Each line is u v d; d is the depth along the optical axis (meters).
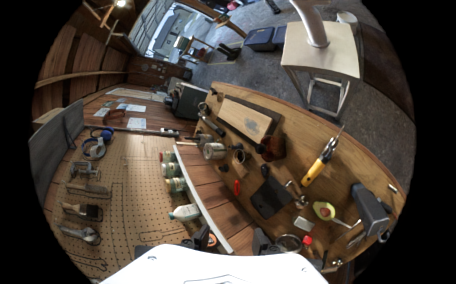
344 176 0.216
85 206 0.122
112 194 0.275
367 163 0.141
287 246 0.307
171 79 3.126
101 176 0.296
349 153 0.213
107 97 1.112
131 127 0.811
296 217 0.333
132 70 2.684
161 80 3.579
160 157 0.560
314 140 0.335
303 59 0.347
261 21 1.413
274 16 1.152
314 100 0.936
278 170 0.447
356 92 0.494
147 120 1.073
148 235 0.233
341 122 0.689
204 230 0.090
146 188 0.412
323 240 0.190
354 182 0.175
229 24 1.263
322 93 0.848
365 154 0.154
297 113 0.395
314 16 0.129
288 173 0.408
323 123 0.306
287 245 0.310
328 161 0.281
